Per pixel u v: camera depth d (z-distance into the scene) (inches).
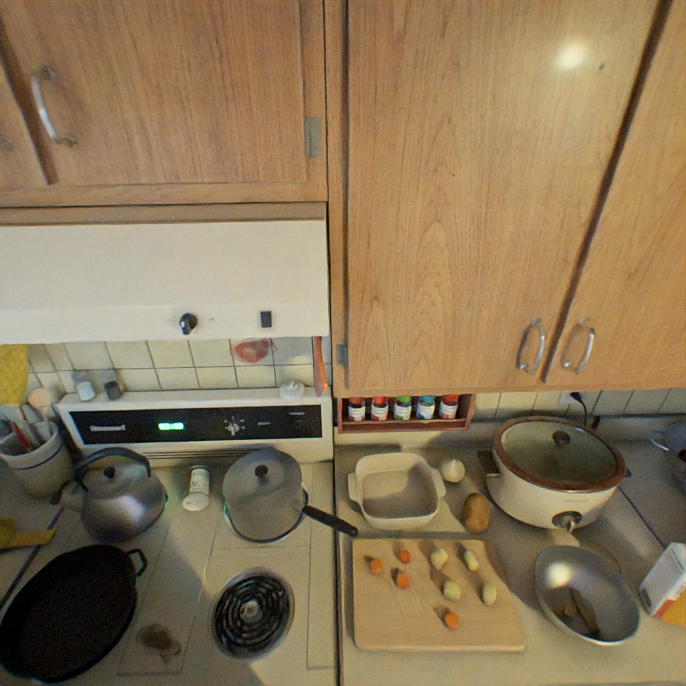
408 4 18.21
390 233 23.78
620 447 49.85
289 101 20.07
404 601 34.43
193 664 31.71
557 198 22.99
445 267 25.03
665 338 28.33
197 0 17.92
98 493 39.00
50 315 19.93
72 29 18.32
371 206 22.92
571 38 19.05
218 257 19.90
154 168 21.53
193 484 43.16
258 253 19.94
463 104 20.37
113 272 19.81
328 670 31.29
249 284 19.93
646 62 20.01
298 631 33.58
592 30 18.92
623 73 19.86
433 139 21.18
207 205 23.04
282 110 20.27
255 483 39.85
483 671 30.80
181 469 48.20
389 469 46.84
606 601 34.07
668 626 33.26
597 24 18.80
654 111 20.79
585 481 37.37
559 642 32.37
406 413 44.83
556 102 20.44
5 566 38.04
